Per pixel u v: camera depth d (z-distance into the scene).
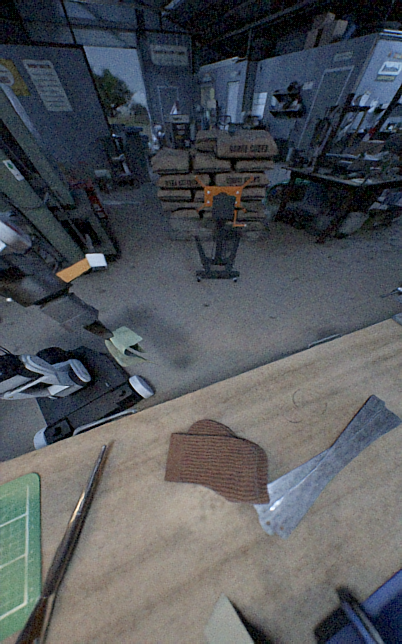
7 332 1.524
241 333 1.506
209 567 0.231
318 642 0.198
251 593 0.218
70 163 4.077
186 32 7.111
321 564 0.232
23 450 0.995
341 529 0.251
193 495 0.273
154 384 1.230
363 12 4.694
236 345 1.430
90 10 5.953
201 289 1.875
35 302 0.288
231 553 0.238
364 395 0.368
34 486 0.280
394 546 0.241
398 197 2.087
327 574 0.227
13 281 0.255
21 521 0.256
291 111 5.543
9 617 0.207
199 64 7.916
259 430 0.329
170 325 1.565
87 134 3.793
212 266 2.148
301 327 1.544
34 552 0.238
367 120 5.139
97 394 1.038
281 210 2.802
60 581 0.225
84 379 0.967
